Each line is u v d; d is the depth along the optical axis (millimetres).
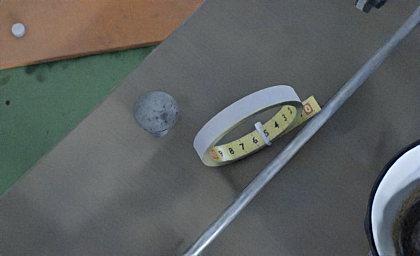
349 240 781
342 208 790
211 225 767
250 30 844
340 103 802
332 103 800
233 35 842
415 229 654
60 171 802
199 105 821
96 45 1558
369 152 806
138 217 788
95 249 779
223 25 846
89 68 1561
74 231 784
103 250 779
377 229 611
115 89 826
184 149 807
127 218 788
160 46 839
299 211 789
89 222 787
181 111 819
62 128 1526
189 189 796
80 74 1557
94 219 788
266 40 840
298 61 834
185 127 814
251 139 803
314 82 827
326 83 827
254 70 831
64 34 1565
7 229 785
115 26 1570
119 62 1564
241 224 786
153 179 799
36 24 1572
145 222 787
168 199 793
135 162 804
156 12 1578
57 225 786
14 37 1564
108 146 809
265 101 734
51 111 1536
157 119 768
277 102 737
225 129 733
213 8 851
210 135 740
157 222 787
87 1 1585
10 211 790
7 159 1510
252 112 730
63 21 1573
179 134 812
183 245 780
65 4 1584
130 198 793
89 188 797
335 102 800
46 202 793
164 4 1582
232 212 770
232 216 770
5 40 1562
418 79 827
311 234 782
